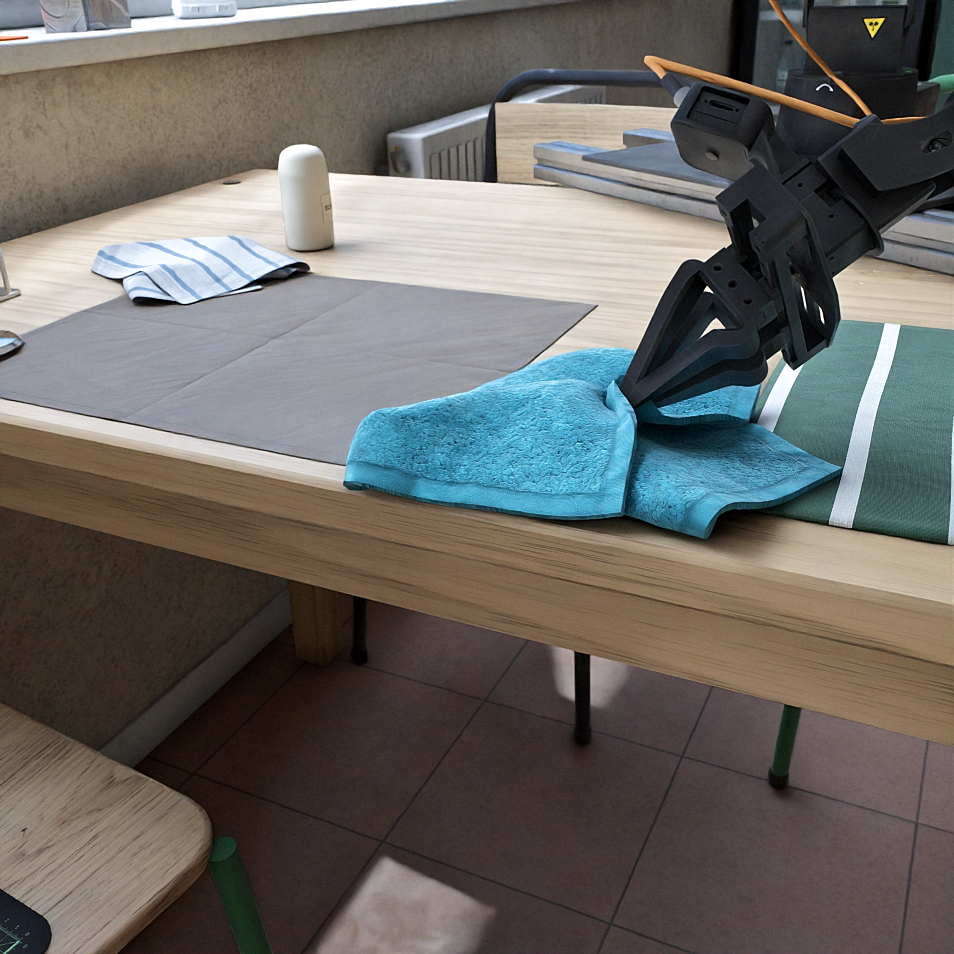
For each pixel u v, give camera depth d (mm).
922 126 478
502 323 748
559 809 1332
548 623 548
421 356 689
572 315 759
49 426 609
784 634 488
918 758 1395
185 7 1360
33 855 695
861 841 1268
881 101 978
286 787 1383
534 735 1460
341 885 1233
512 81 1574
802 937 1148
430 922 1181
